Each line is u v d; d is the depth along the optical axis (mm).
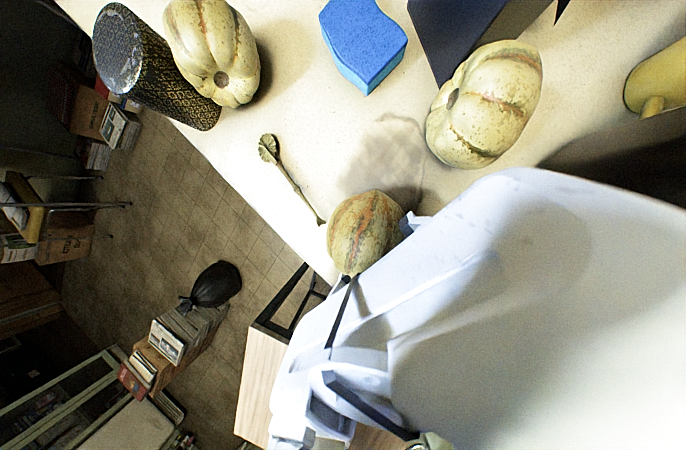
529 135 172
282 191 226
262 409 360
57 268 1737
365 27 157
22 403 1165
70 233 1381
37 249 1271
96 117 1127
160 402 1637
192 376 1645
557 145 169
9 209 969
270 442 88
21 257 1215
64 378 1373
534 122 170
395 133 194
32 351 2099
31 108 1033
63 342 1989
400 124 192
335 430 73
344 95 196
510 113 105
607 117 158
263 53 200
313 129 207
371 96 191
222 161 232
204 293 1045
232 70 158
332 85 195
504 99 102
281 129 213
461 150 133
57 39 974
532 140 173
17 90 956
